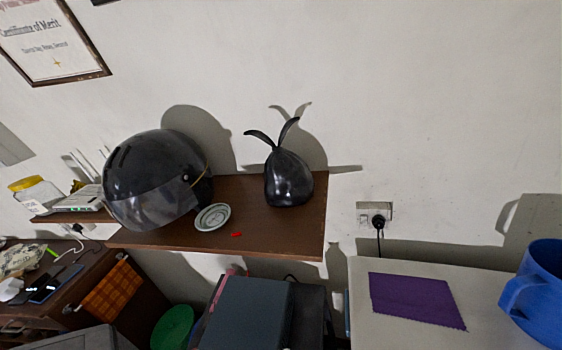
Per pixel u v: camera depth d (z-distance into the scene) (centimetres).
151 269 137.0
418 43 46.6
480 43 44.9
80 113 79.1
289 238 49.8
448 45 45.9
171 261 125.9
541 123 50.2
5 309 105.2
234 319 82.5
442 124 54.0
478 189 61.0
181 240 56.7
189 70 61.1
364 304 63.0
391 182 65.7
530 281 45.6
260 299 86.2
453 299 60.5
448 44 45.8
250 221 57.0
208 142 73.3
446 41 45.6
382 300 62.7
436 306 59.3
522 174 56.6
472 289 61.6
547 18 42.0
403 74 50.1
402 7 44.2
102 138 83.6
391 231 76.2
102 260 117.9
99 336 101.2
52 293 105.0
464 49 45.8
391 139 58.6
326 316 106.6
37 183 82.5
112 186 50.9
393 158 61.4
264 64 55.6
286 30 50.5
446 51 46.4
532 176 56.4
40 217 86.0
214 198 68.7
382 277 67.3
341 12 46.6
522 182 57.7
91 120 79.8
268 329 77.4
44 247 129.7
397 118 55.4
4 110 86.4
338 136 61.5
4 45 69.9
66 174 101.0
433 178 62.1
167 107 69.4
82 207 80.3
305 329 86.2
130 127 77.5
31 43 67.4
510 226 65.0
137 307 135.8
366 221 71.1
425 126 55.0
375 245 81.7
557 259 51.4
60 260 122.3
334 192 72.6
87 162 93.3
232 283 94.2
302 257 45.8
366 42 48.4
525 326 53.3
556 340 50.0
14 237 148.2
